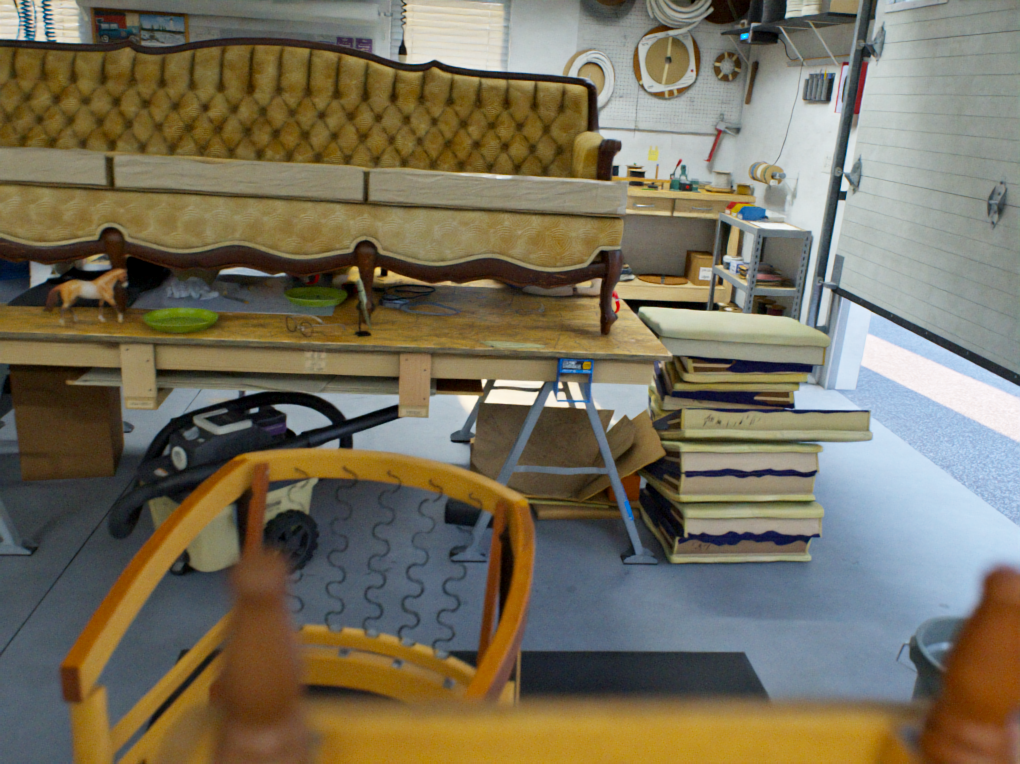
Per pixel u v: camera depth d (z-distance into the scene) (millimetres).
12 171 2541
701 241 6660
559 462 3306
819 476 3694
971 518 3392
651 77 6201
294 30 5992
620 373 2664
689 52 6188
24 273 3037
